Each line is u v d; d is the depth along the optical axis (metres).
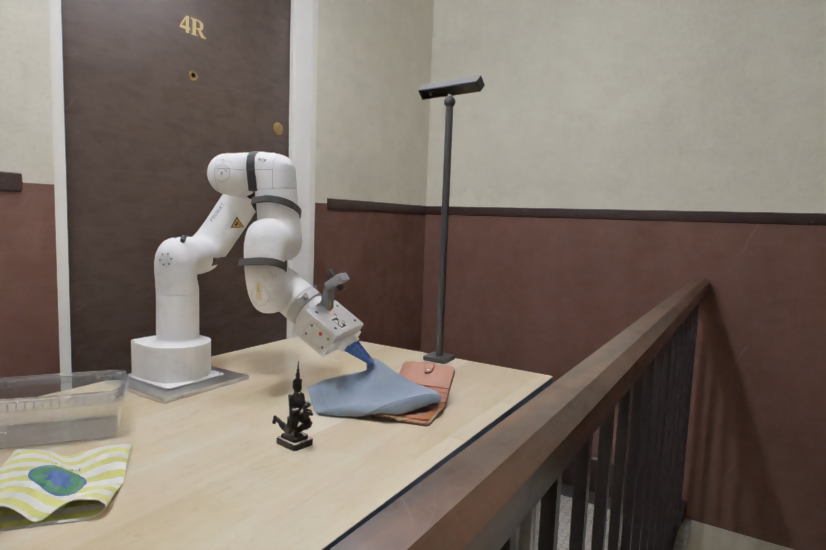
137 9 1.445
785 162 1.835
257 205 1.021
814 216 1.798
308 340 0.979
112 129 1.416
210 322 1.726
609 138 2.133
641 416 0.981
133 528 0.587
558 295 2.284
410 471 0.744
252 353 1.346
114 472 0.693
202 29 1.614
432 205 2.581
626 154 2.103
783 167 1.839
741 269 1.924
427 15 2.470
